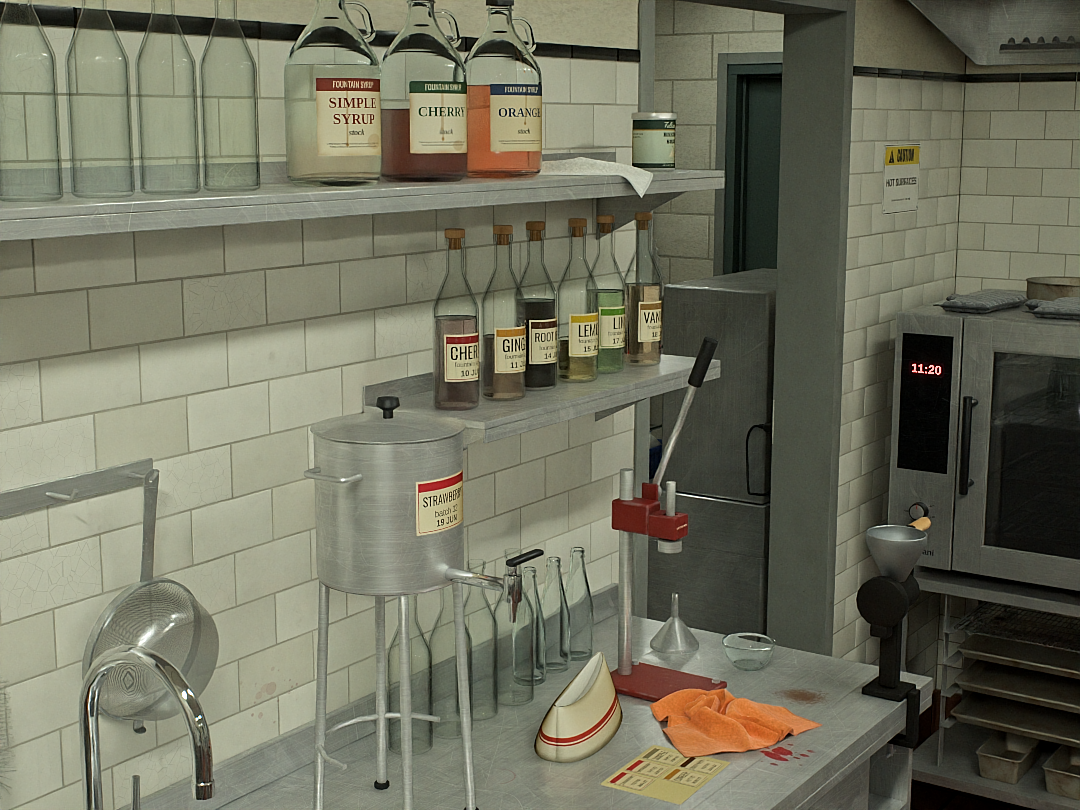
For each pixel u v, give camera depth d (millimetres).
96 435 1942
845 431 3914
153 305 1997
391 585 1979
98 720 1831
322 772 2112
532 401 2392
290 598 2268
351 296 2312
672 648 2798
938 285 4358
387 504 1960
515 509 2730
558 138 2722
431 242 2457
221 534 2139
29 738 1903
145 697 2054
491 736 2422
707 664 2745
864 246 3895
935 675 4674
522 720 2487
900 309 4139
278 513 2229
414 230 2419
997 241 4384
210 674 2149
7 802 1886
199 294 2061
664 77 7160
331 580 2007
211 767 1722
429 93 2156
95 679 1796
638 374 2649
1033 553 3756
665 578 4239
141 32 1938
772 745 2388
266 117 2130
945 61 4236
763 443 4021
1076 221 4253
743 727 2405
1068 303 3804
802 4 3450
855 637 4113
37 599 1892
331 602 2345
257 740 2241
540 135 2364
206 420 2094
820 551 3895
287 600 2263
